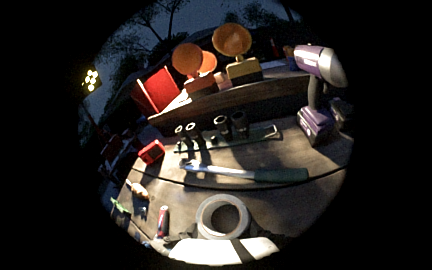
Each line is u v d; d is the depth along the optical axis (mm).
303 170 170
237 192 230
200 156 377
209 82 530
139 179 395
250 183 235
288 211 138
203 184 284
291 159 228
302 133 264
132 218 219
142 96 801
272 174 202
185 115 589
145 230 178
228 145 359
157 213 234
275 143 290
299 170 176
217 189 273
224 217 188
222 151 356
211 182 280
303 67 167
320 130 174
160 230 166
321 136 182
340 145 154
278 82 366
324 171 149
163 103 1183
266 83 384
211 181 283
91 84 1148
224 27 355
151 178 375
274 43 3369
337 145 161
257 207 180
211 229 157
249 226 150
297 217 116
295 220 113
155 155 453
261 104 467
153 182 353
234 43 398
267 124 362
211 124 613
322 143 197
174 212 230
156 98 1134
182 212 226
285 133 298
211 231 146
